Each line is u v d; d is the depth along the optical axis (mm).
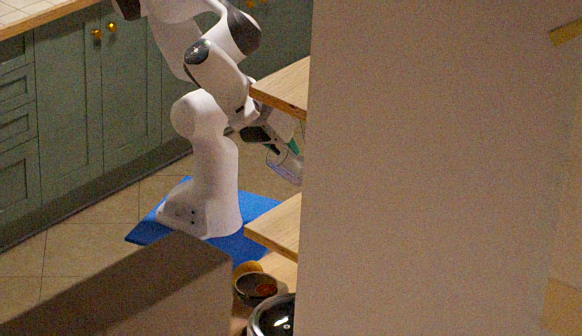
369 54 1957
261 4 5405
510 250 1922
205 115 3283
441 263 2018
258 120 2976
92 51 4747
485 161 1892
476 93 1858
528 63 1783
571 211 1826
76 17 4623
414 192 2000
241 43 2976
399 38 1910
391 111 1971
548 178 1831
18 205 4739
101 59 4800
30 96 4589
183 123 3278
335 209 2121
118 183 5227
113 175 5186
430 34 1872
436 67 1887
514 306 1956
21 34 4451
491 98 1845
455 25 1838
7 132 4578
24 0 4516
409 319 2105
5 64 4444
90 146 4923
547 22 1740
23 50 4496
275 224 2474
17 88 4539
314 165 2115
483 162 1895
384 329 2150
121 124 5025
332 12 1973
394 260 2079
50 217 4993
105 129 4953
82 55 4727
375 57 1952
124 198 5188
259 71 5561
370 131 2012
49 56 4590
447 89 1888
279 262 3302
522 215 1885
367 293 2144
